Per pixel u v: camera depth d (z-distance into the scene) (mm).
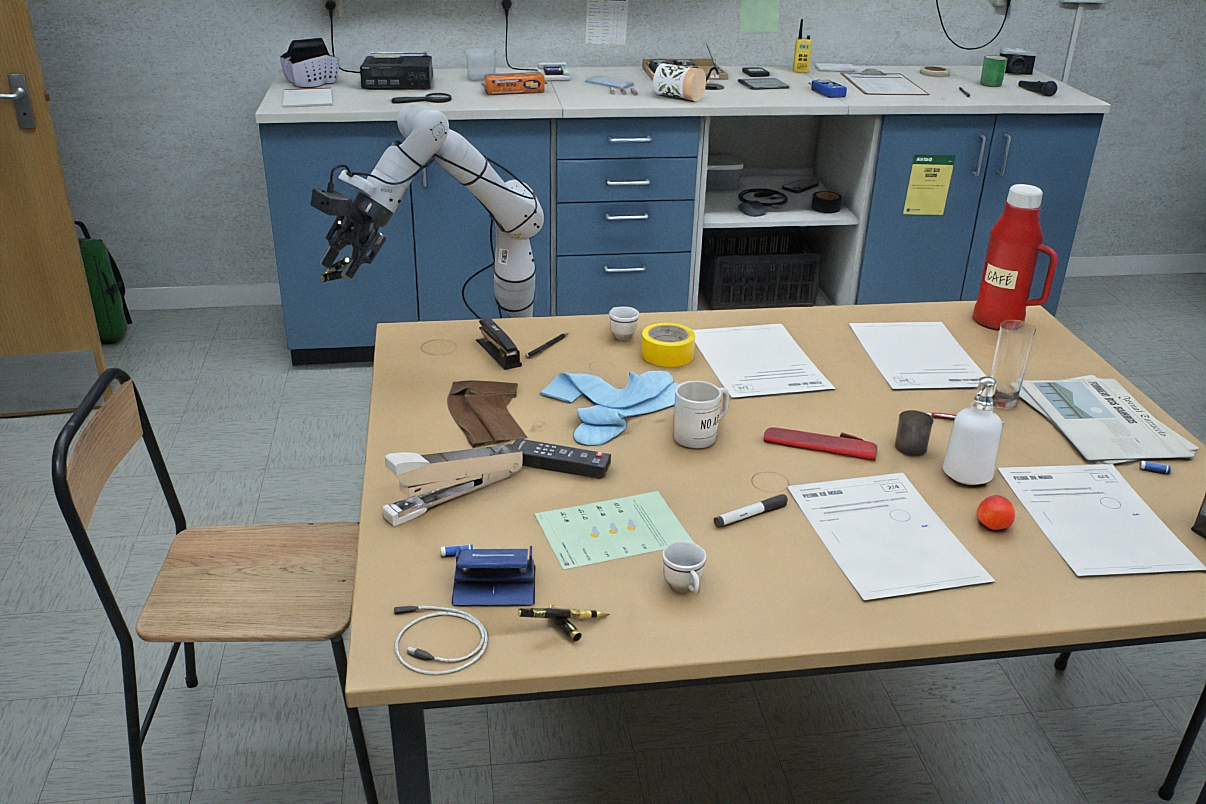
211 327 4012
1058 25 4096
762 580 1576
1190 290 4553
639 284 3725
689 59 3906
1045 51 4140
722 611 1514
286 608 1957
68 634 2540
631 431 1937
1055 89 3671
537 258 3625
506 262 2362
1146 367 3905
